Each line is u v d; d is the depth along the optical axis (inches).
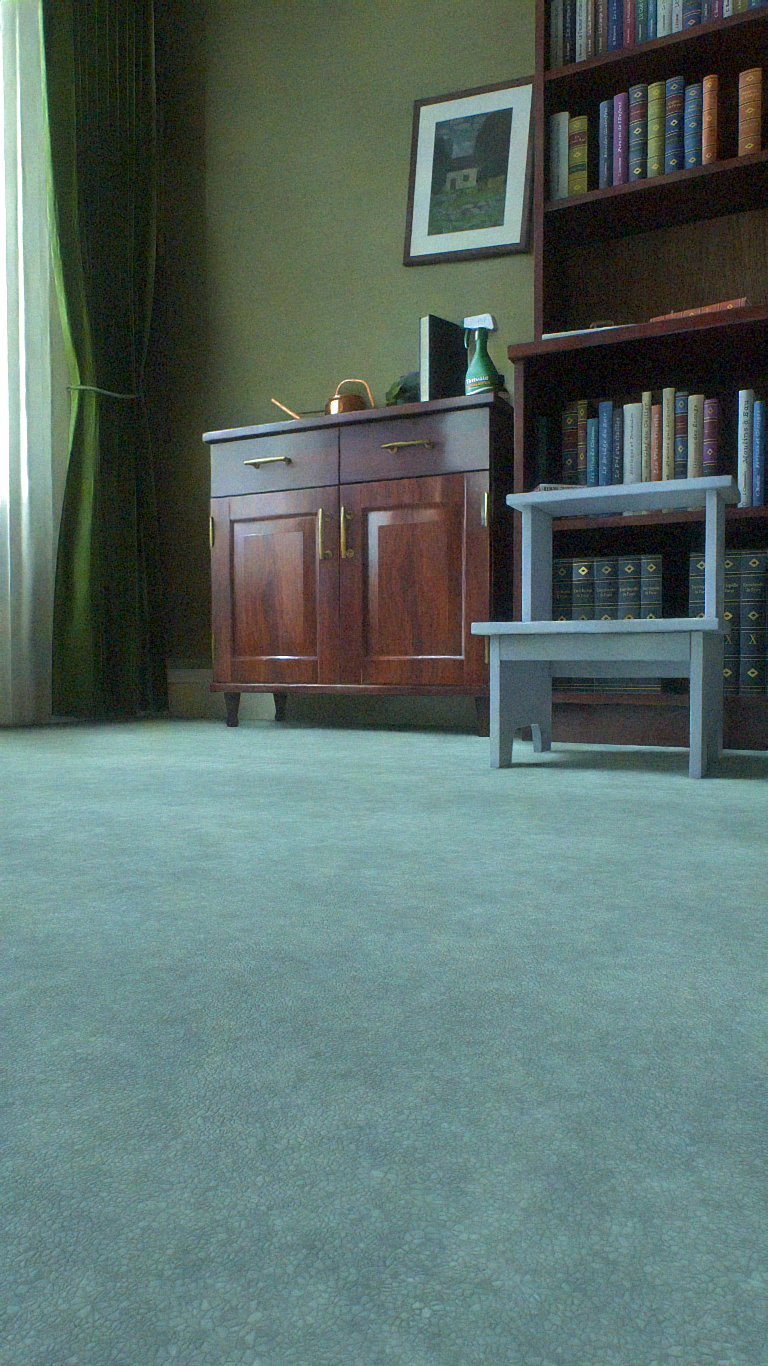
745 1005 19.05
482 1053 16.76
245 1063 16.37
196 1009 18.90
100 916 25.73
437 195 96.43
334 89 102.52
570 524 76.22
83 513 98.95
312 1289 10.51
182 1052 16.83
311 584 90.09
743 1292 10.44
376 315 101.06
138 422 107.98
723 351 75.60
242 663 93.92
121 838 36.89
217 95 109.80
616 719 76.01
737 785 51.77
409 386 92.92
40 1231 11.58
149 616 109.80
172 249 113.65
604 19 80.53
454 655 83.46
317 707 105.30
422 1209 12.02
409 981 20.50
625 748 73.00
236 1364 9.39
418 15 97.60
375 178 100.56
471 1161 13.17
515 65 92.94
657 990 19.92
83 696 98.25
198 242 111.80
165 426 111.72
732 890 28.45
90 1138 13.82
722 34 75.80
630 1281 10.63
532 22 92.00
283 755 68.30
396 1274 10.76
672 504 66.48
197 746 75.45
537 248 82.52
